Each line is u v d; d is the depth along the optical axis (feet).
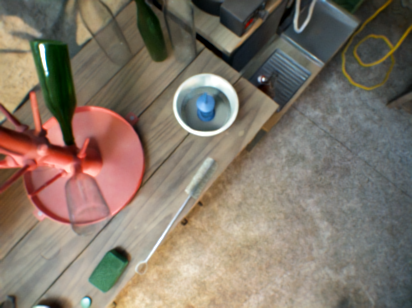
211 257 4.765
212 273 4.710
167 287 4.671
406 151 5.118
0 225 2.205
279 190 4.994
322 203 4.936
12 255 2.155
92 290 2.095
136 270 2.111
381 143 5.156
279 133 5.221
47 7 2.025
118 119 2.353
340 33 3.729
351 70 5.478
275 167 5.084
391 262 4.712
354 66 5.495
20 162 1.490
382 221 4.857
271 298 4.615
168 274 4.715
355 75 5.454
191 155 2.307
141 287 4.676
